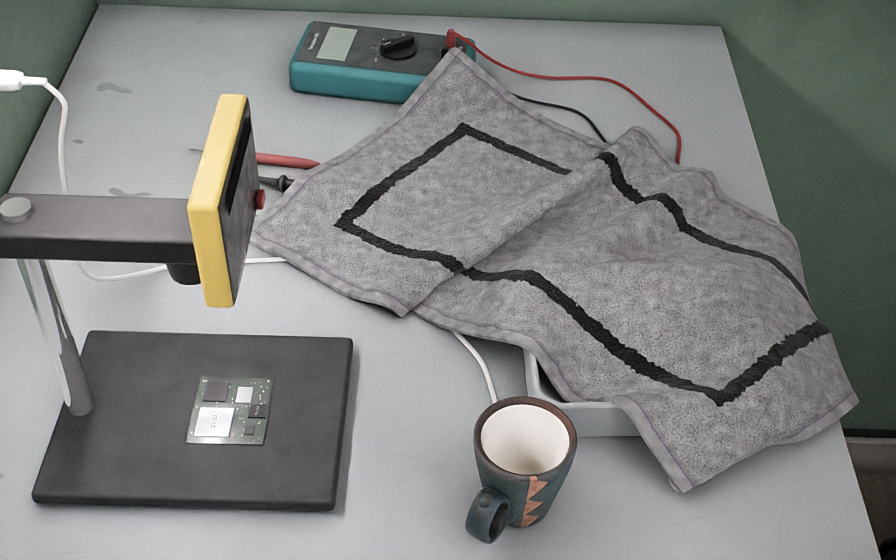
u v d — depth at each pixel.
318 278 0.884
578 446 0.777
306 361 0.805
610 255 0.900
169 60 1.111
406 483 0.749
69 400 0.750
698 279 0.847
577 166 1.000
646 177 0.985
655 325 0.822
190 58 1.115
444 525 0.726
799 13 1.191
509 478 0.667
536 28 1.181
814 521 0.739
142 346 0.809
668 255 0.915
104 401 0.771
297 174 0.986
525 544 0.718
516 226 0.907
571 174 0.943
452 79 1.036
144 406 0.769
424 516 0.731
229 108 0.633
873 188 1.361
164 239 0.632
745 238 0.937
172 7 1.185
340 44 1.077
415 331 0.852
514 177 0.984
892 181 1.353
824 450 0.783
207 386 0.782
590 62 1.137
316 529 0.720
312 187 0.953
